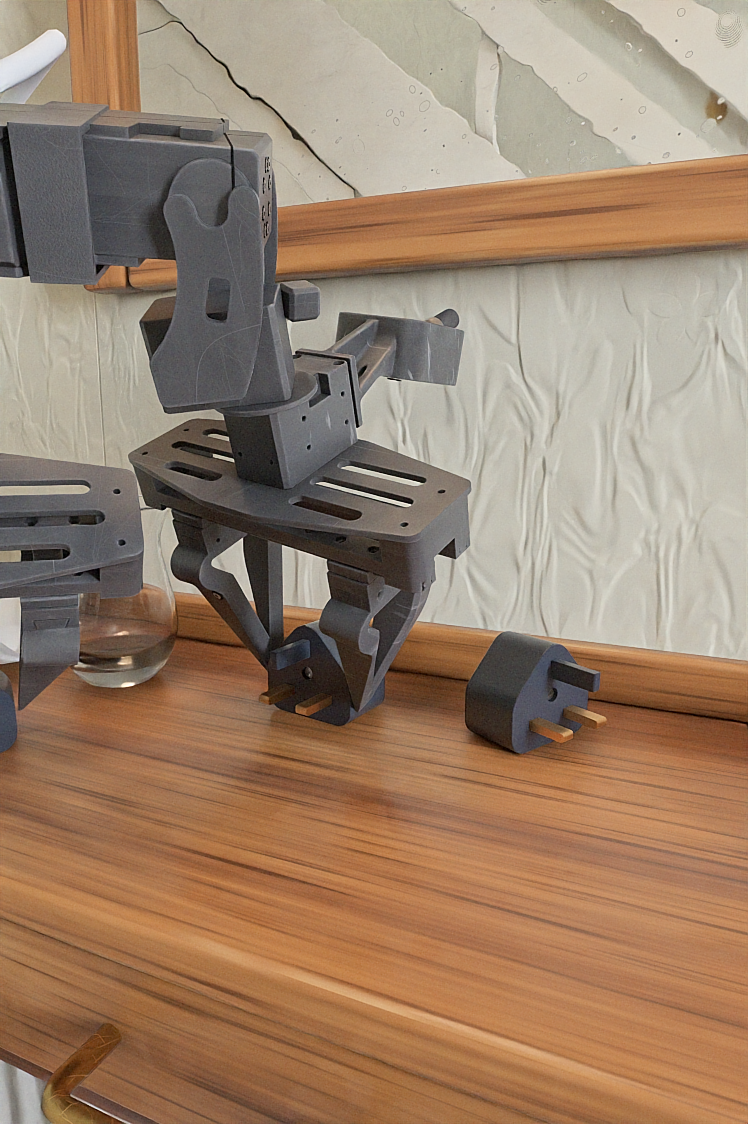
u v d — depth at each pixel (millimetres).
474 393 399
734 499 357
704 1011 189
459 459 408
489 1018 188
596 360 371
